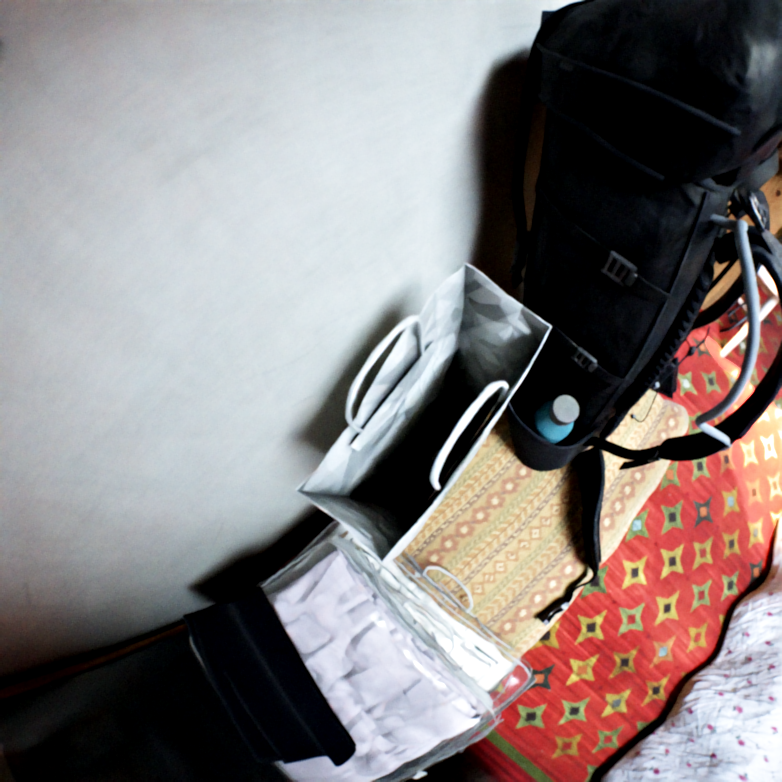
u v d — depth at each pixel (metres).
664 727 0.476
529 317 0.283
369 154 0.226
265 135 0.158
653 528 0.838
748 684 0.363
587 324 0.325
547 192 0.264
